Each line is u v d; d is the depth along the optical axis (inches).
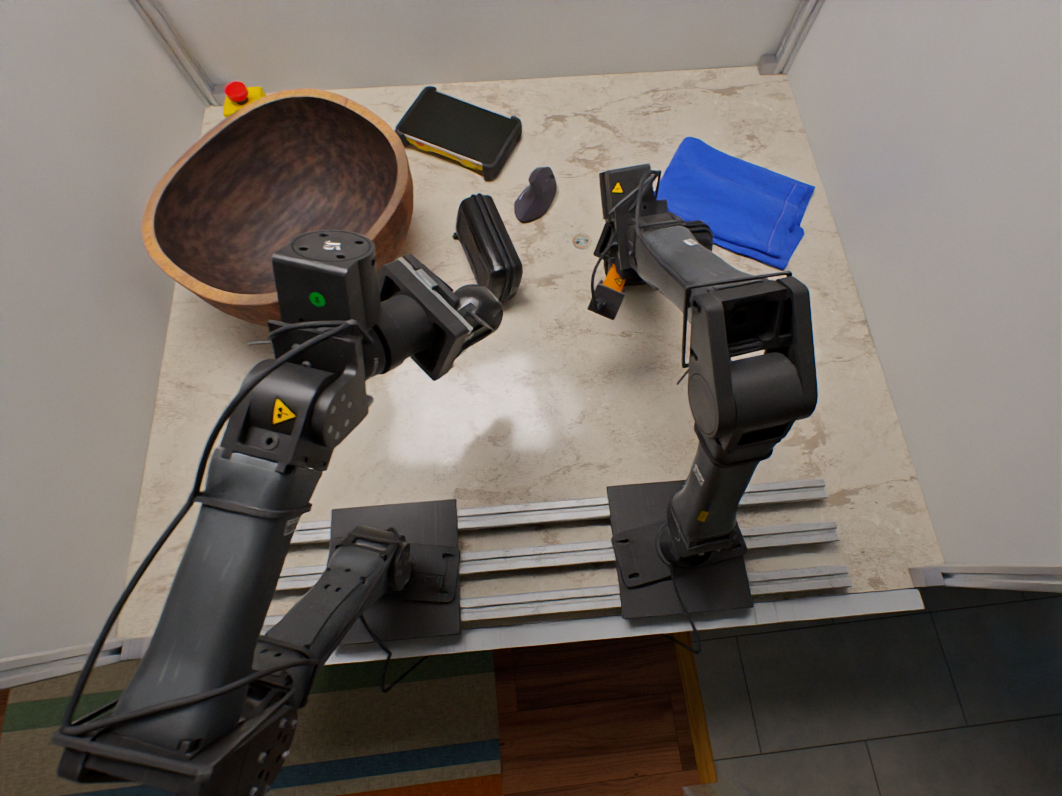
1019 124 23.97
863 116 34.23
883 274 33.50
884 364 34.04
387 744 55.06
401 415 33.02
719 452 17.87
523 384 33.77
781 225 37.14
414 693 56.64
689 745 55.33
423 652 28.66
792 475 31.93
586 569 30.04
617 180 24.49
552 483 31.66
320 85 41.58
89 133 29.50
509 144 38.56
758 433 17.60
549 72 42.19
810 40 39.34
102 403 28.96
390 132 31.42
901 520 31.08
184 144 38.24
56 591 25.32
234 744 12.12
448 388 33.64
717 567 28.77
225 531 12.63
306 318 14.64
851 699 56.86
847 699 56.86
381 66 40.47
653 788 54.04
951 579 28.49
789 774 54.53
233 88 37.89
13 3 25.43
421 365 19.85
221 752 11.97
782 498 30.28
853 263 36.36
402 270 18.55
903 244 31.60
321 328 14.27
